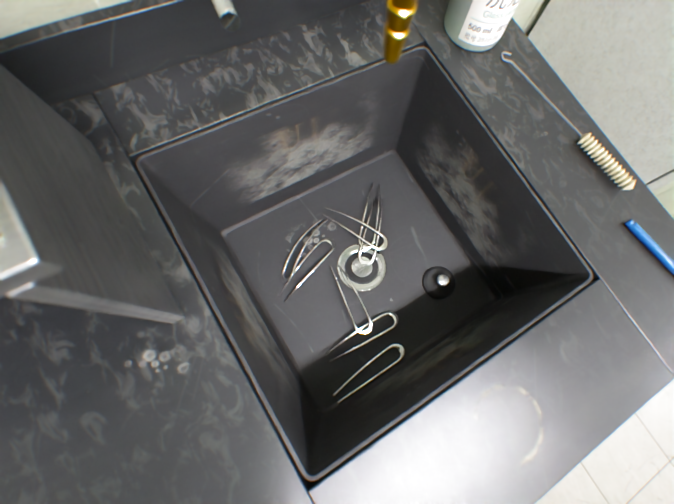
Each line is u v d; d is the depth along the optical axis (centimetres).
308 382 48.6
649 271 37.8
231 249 51.7
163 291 28.4
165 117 34.3
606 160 39.0
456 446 30.4
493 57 42.5
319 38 39.5
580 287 36.2
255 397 29.1
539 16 73.3
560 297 36.3
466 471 30.0
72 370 27.7
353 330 51.4
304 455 30.5
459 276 56.0
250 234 52.8
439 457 29.9
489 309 51.3
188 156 36.0
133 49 32.4
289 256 51.9
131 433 27.2
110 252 23.3
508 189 41.2
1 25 28.5
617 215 39.1
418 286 54.5
